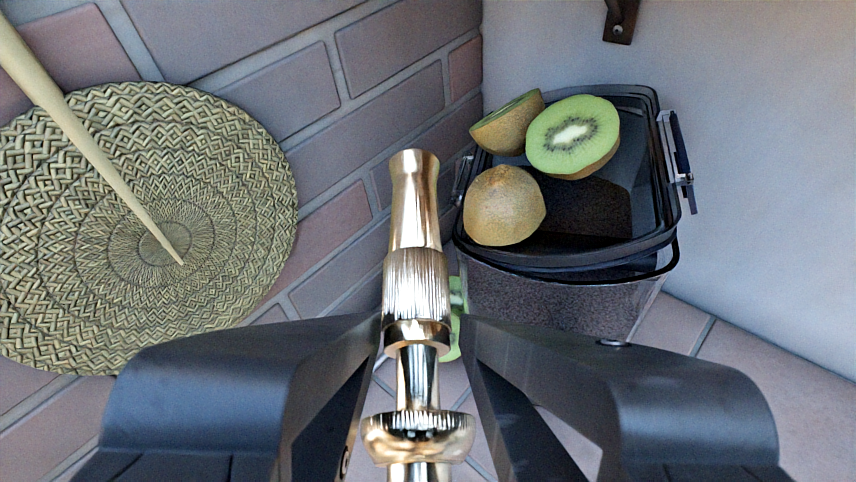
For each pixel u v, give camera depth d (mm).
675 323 463
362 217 437
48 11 208
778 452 51
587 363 59
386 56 369
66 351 267
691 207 281
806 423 384
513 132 306
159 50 245
